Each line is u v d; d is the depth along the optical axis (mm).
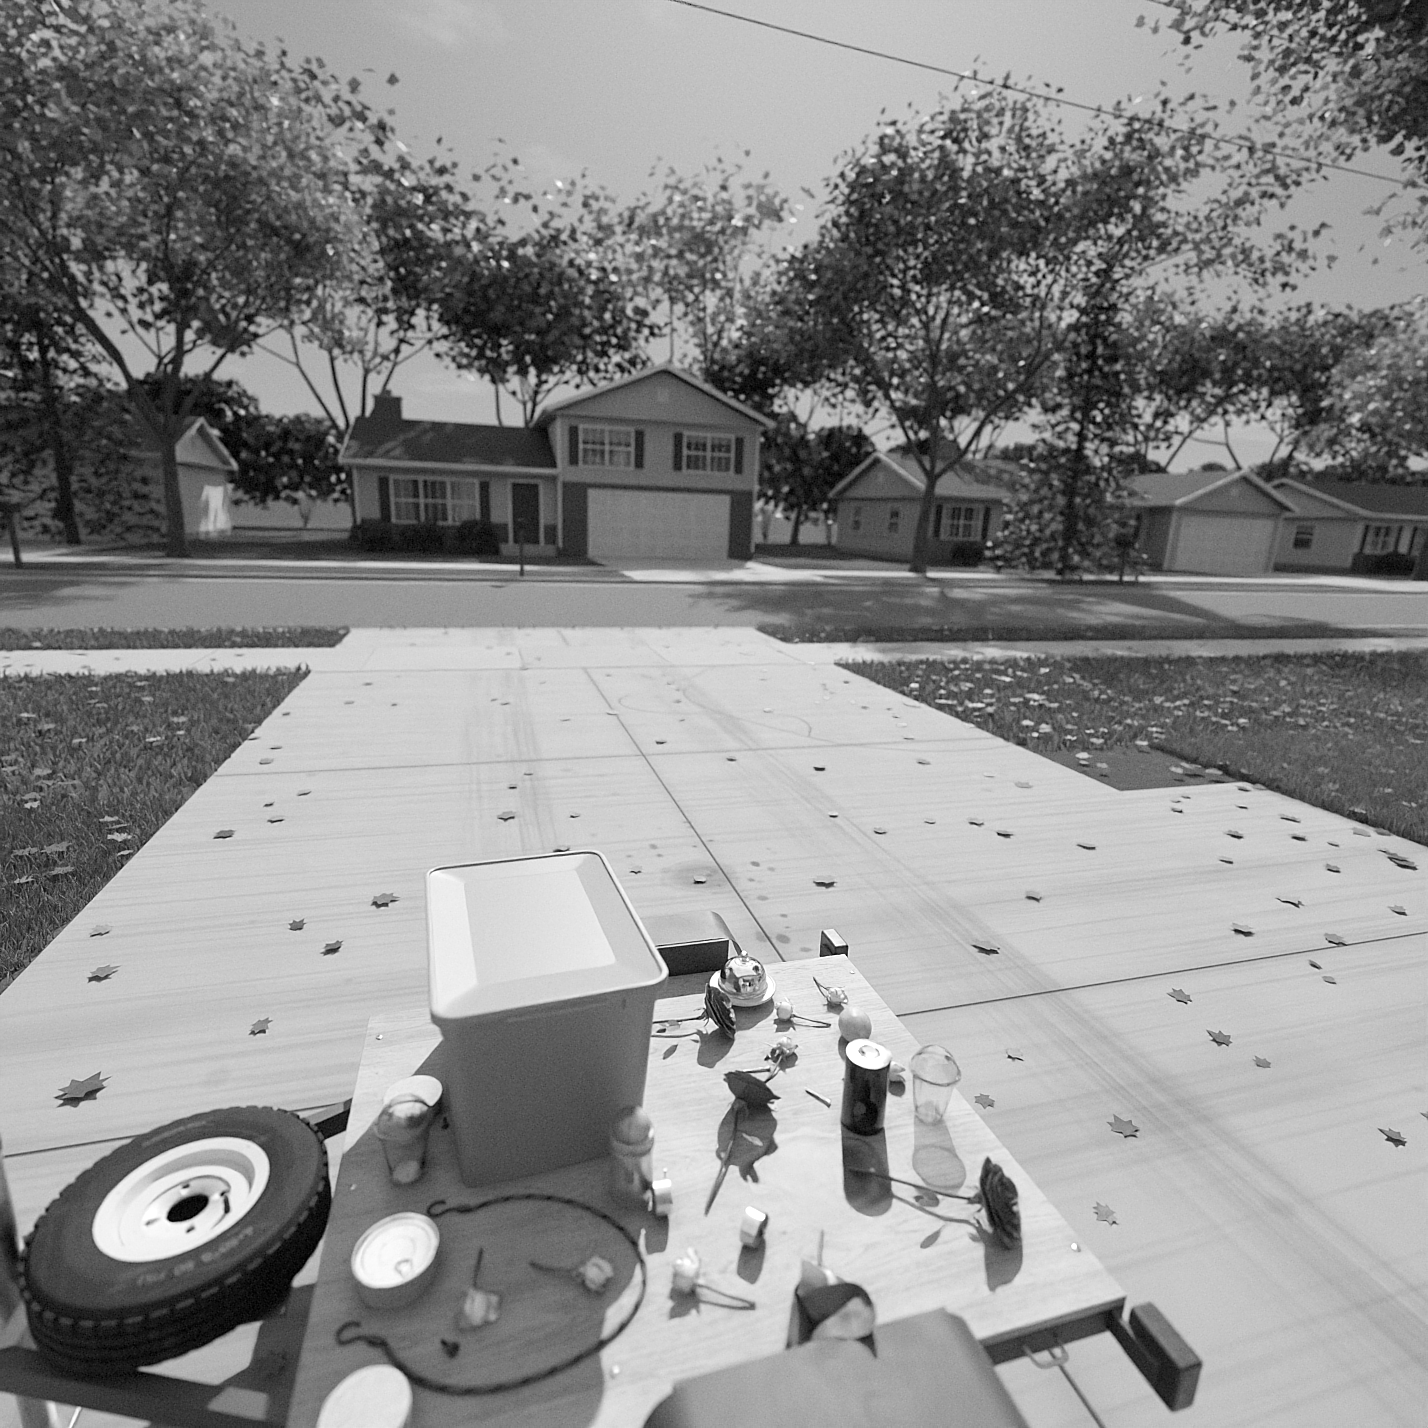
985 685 7719
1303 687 8169
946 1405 995
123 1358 1120
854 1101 1530
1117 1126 2102
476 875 1737
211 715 5586
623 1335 1150
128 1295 1126
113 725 5260
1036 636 11025
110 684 6285
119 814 3775
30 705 5626
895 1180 1417
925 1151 1510
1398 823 4323
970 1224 1356
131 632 8787
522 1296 1201
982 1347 1173
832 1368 1033
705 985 2013
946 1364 1043
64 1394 1136
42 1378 1134
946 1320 1102
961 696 7164
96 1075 2134
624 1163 1333
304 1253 1286
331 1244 1273
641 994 1353
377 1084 1626
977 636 10883
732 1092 1575
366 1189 1377
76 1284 1138
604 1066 1399
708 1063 1728
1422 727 6756
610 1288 1219
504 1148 1379
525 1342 1135
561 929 1530
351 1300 1185
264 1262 1208
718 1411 978
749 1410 980
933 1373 1031
